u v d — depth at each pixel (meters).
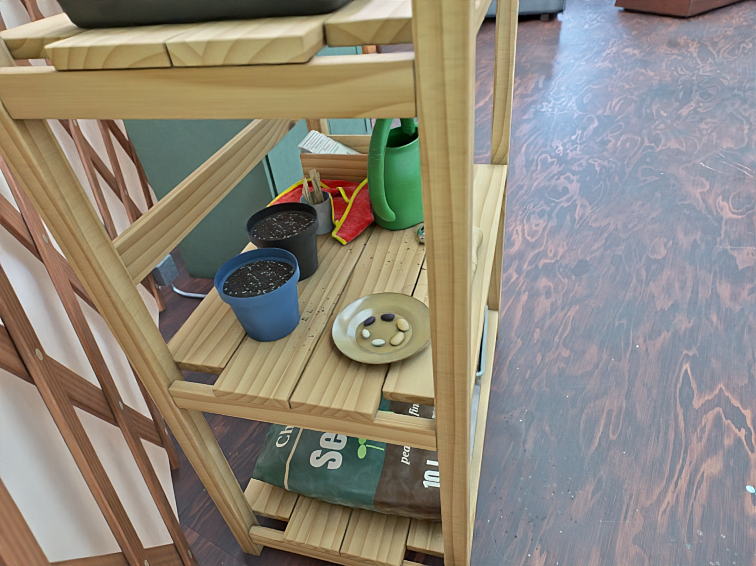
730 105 2.394
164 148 1.442
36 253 0.794
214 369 0.683
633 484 1.021
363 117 0.362
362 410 0.594
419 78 0.333
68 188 0.511
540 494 1.024
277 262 0.716
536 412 1.177
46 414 0.651
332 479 0.864
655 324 1.355
